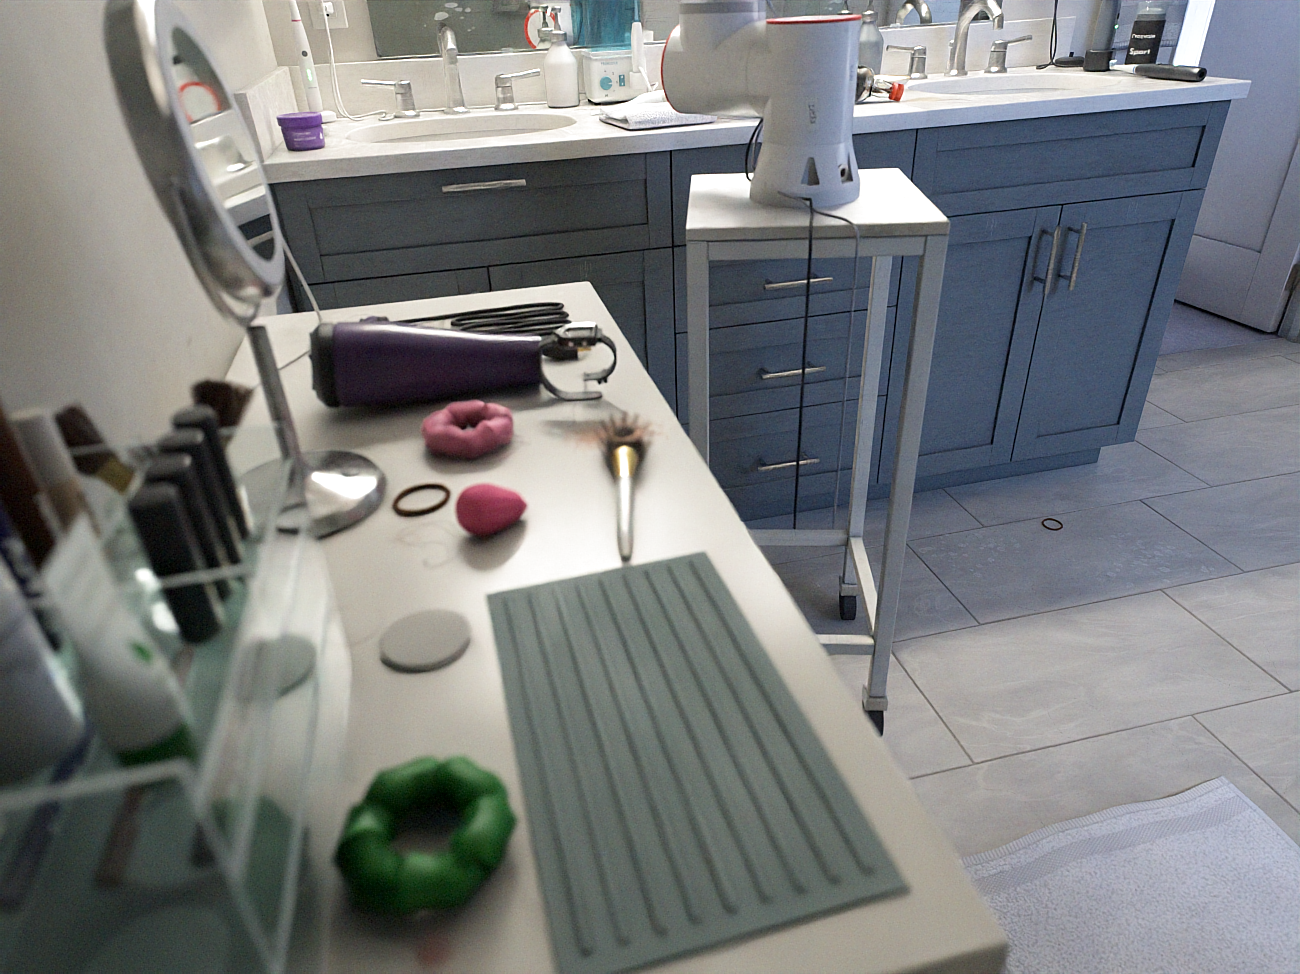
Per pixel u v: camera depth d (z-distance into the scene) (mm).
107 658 280
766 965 360
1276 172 2773
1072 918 1157
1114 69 1950
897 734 1455
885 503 2089
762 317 1688
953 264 1739
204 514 385
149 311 799
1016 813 1310
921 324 1084
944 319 1797
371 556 634
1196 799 1309
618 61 1774
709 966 360
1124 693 1517
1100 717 1470
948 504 2074
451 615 563
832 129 1082
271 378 647
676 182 1521
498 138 1464
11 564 353
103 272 709
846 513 2057
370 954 371
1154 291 1882
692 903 380
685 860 401
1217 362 2727
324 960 370
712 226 1046
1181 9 2057
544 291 1174
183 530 357
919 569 1852
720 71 1115
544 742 467
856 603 1674
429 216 1460
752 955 363
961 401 1911
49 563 261
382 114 1823
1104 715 1474
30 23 651
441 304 1143
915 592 1784
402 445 789
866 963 359
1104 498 2067
